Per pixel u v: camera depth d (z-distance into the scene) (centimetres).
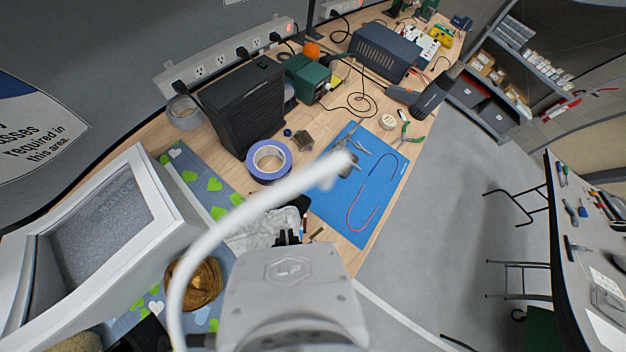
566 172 93.3
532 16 124.5
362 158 53.9
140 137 46.3
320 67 55.6
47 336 15.4
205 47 45.4
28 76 20.0
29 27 18.4
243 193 44.4
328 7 69.6
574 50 122.2
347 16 98.8
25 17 18.0
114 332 26.2
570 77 121.7
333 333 7.8
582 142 161.1
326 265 13.9
